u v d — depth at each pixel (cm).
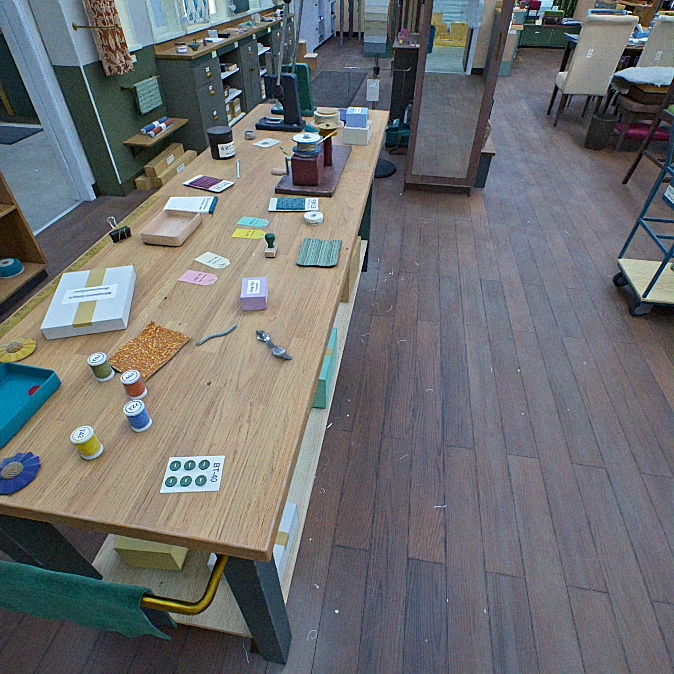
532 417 183.8
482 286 256.7
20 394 74.1
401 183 372.1
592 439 175.7
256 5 574.5
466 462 167.1
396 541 144.2
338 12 1019.8
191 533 57.0
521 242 296.9
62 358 81.3
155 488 61.8
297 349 83.9
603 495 157.4
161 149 390.5
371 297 247.3
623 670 118.7
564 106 539.4
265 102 571.8
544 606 130.2
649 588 134.2
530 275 266.1
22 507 59.7
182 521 58.2
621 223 319.9
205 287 99.1
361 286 255.4
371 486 159.1
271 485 62.3
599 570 138.0
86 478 62.8
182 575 115.3
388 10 299.8
